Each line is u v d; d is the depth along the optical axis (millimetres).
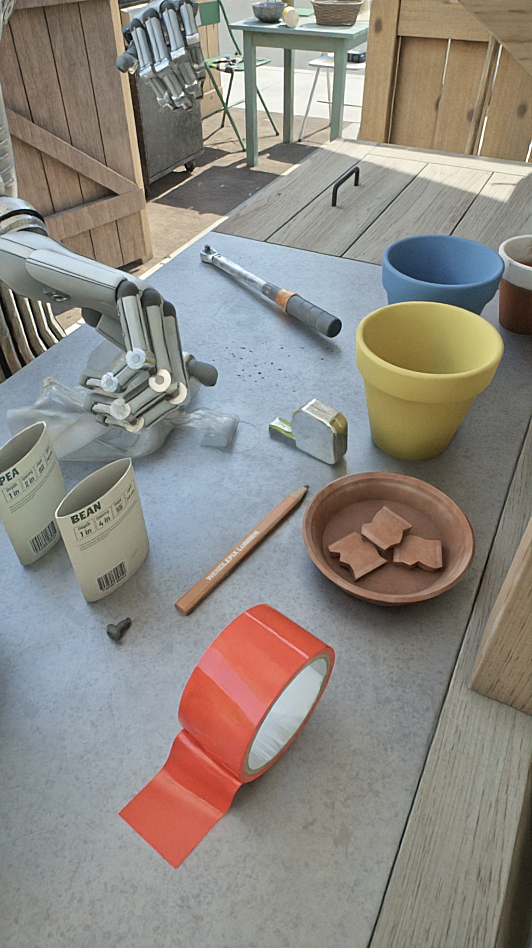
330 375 720
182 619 484
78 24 2174
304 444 615
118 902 350
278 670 350
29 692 442
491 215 1056
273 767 403
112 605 494
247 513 565
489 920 343
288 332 790
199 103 3575
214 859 365
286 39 3350
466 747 411
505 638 387
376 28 1898
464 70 1903
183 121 3493
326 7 3251
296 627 386
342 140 1367
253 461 615
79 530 442
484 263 697
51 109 2240
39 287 458
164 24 762
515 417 661
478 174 1202
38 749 413
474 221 1038
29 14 2046
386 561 508
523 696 415
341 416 587
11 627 481
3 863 365
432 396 529
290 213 1071
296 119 4632
